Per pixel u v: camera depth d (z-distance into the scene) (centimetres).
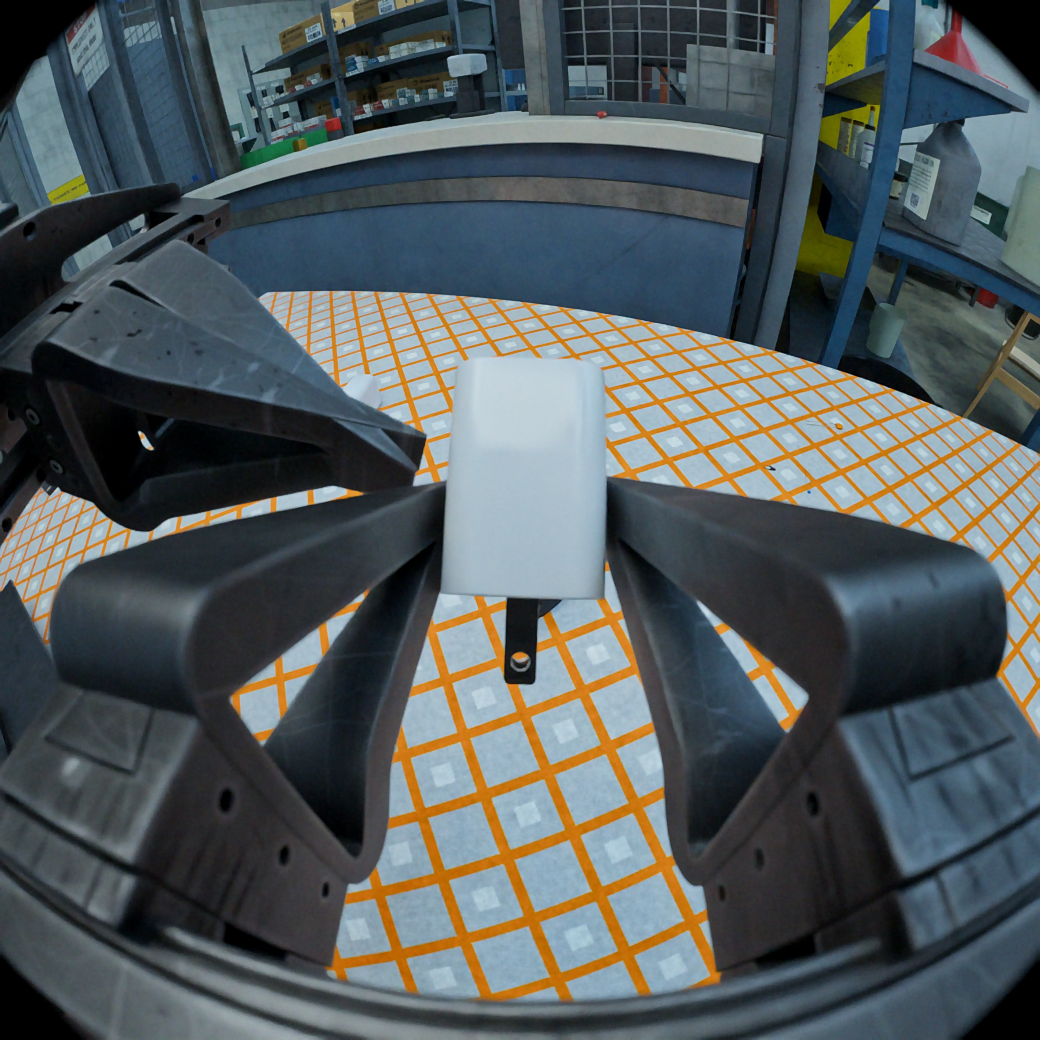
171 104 98.0
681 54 54.5
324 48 194.9
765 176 58.4
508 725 28.0
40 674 25.7
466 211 80.4
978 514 34.3
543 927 20.0
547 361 8.2
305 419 7.9
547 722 27.9
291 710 6.1
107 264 7.5
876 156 53.1
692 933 18.8
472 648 31.6
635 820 23.6
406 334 61.1
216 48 244.4
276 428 7.8
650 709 6.8
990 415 158.7
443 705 29.1
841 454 40.7
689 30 49.9
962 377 179.4
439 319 63.2
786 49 39.9
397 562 6.7
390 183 80.3
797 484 38.6
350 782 5.5
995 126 154.0
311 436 8.3
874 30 59.4
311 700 6.2
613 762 25.9
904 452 40.4
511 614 8.8
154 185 9.0
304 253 104.8
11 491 6.3
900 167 229.4
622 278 78.7
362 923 20.2
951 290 268.1
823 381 48.8
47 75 121.9
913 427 42.9
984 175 193.9
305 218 95.4
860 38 100.3
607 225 71.8
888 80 40.3
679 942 18.5
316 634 32.9
